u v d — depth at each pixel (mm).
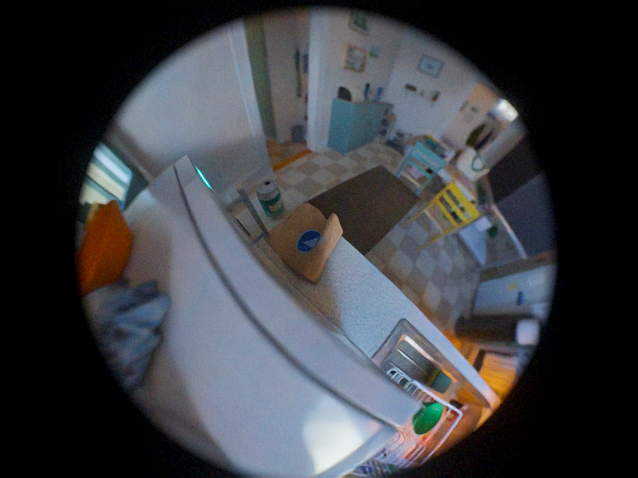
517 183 455
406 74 1133
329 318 322
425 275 1308
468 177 1005
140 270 77
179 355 58
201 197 113
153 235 92
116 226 56
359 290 352
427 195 1822
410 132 2062
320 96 1161
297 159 1882
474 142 1846
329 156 1955
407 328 311
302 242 392
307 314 86
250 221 412
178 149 653
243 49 347
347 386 64
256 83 1126
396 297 347
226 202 241
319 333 78
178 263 85
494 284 958
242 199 189
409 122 1904
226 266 90
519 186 428
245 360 65
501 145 804
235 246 96
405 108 1720
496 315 731
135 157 395
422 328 311
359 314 328
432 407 172
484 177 1119
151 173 576
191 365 57
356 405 60
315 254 320
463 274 1331
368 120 1607
